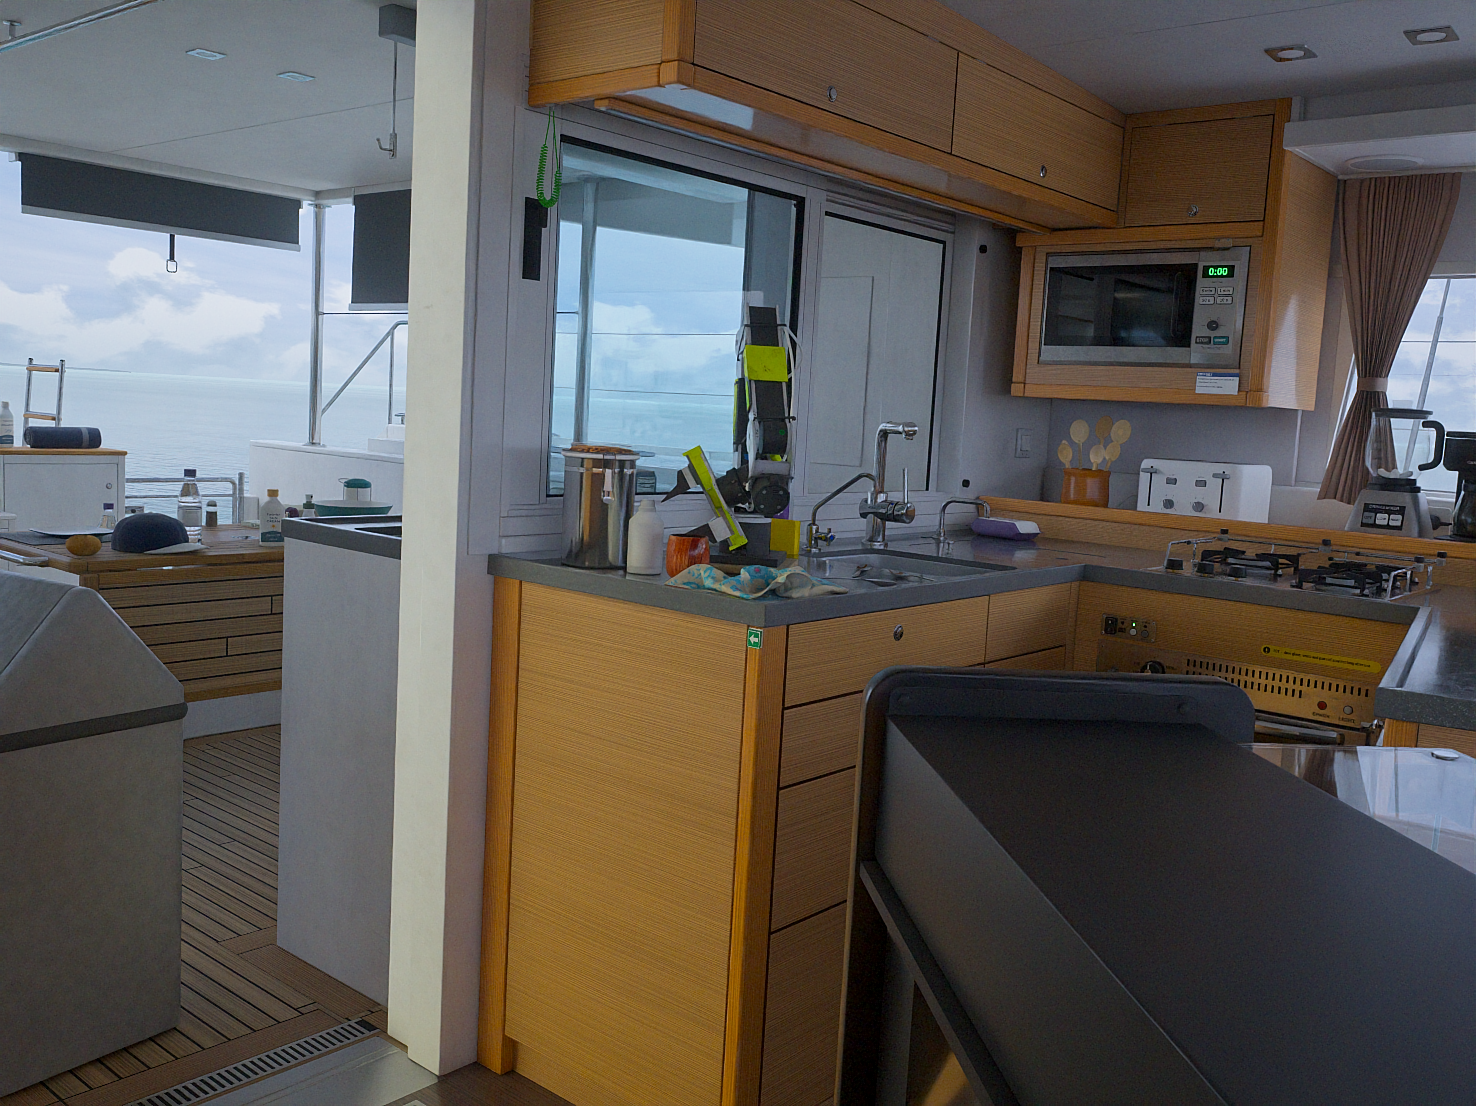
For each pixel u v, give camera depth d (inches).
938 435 136.87
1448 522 123.68
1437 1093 20.45
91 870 88.63
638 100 85.31
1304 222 123.01
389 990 96.43
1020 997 29.27
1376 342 125.26
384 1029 98.05
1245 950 25.68
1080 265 129.55
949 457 136.38
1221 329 120.89
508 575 88.49
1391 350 124.74
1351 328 126.82
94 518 230.30
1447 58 103.36
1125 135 126.47
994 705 44.55
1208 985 23.96
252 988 103.45
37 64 155.26
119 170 220.74
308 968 107.53
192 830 138.58
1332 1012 23.12
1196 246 122.67
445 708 89.04
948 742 40.79
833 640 80.42
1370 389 125.05
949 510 135.20
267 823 142.06
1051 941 27.49
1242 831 33.35
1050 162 116.00
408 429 91.90
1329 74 109.66
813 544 109.12
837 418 149.15
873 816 44.62
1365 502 118.18
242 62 148.64
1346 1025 22.64
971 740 41.20
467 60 84.51
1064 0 97.64
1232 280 120.05
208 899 120.55
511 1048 92.79
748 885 76.66
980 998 32.19
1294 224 120.97
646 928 82.32
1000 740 41.41
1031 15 101.46
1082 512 131.16
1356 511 118.57
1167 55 108.35
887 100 96.26
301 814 108.11
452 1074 92.15
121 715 89.15
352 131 185.68
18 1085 85.89
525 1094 90.06
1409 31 97.93
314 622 105.57
